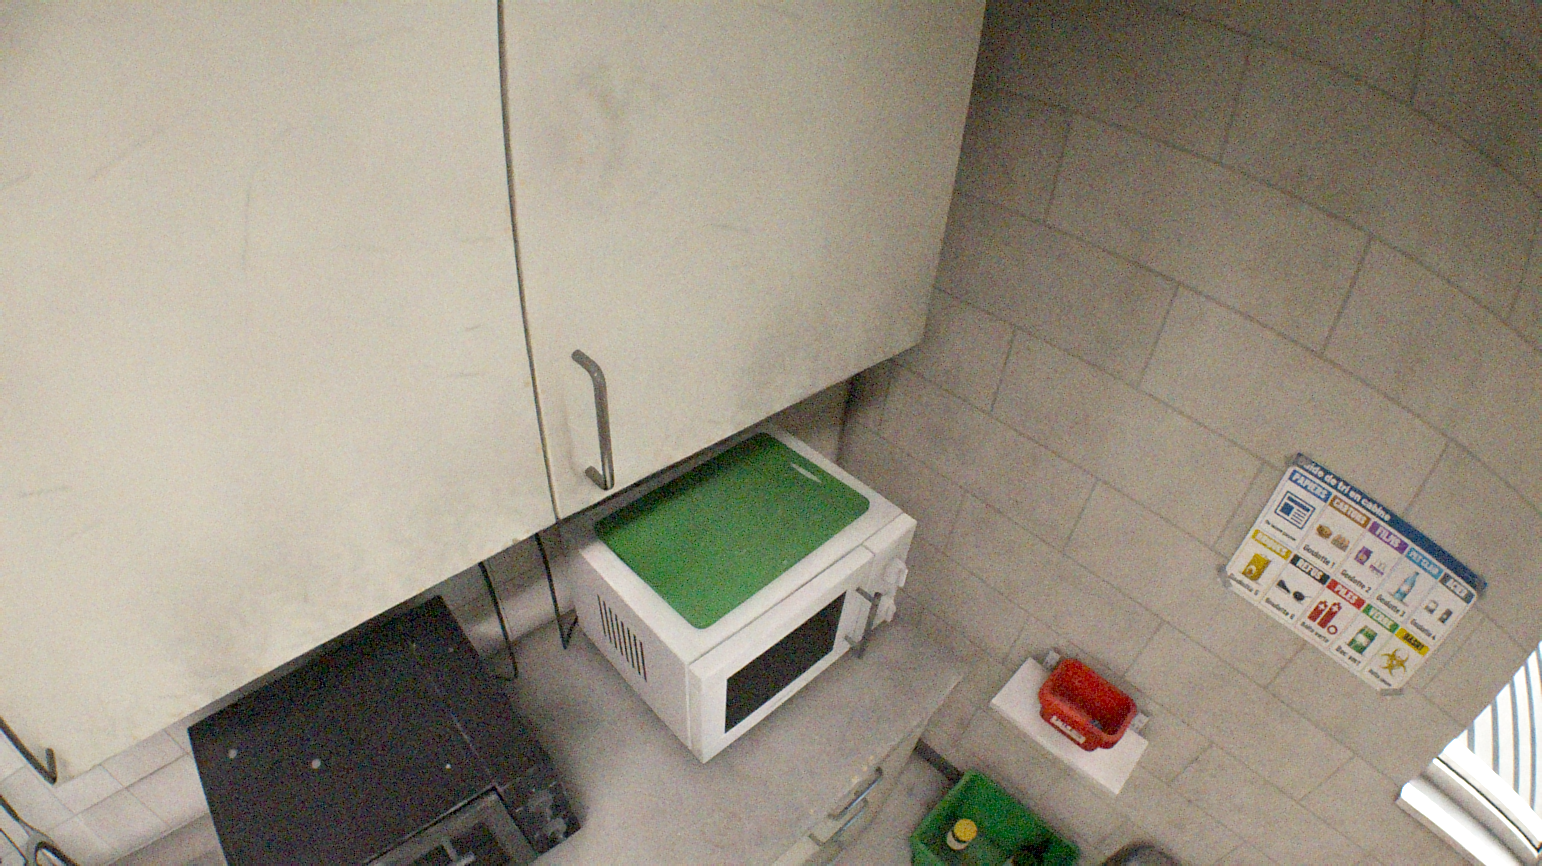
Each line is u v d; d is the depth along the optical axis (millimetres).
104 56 187
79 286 241
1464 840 678
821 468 1164
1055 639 1393
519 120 411
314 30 283
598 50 422
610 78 441
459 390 489
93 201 227
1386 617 809
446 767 700
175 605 372
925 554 1602
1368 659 850
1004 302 1179
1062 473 1229
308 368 389
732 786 979
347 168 345
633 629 948
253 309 341
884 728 1080
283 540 428
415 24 325
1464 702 700
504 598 1084
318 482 432
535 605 1150
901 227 798
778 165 605
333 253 365
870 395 1530
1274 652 999
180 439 336
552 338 529
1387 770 848
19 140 159
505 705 779
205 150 271
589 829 898
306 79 296
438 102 364
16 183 172
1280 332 829
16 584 251
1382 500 776
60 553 282
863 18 573
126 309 274
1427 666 759
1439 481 690
